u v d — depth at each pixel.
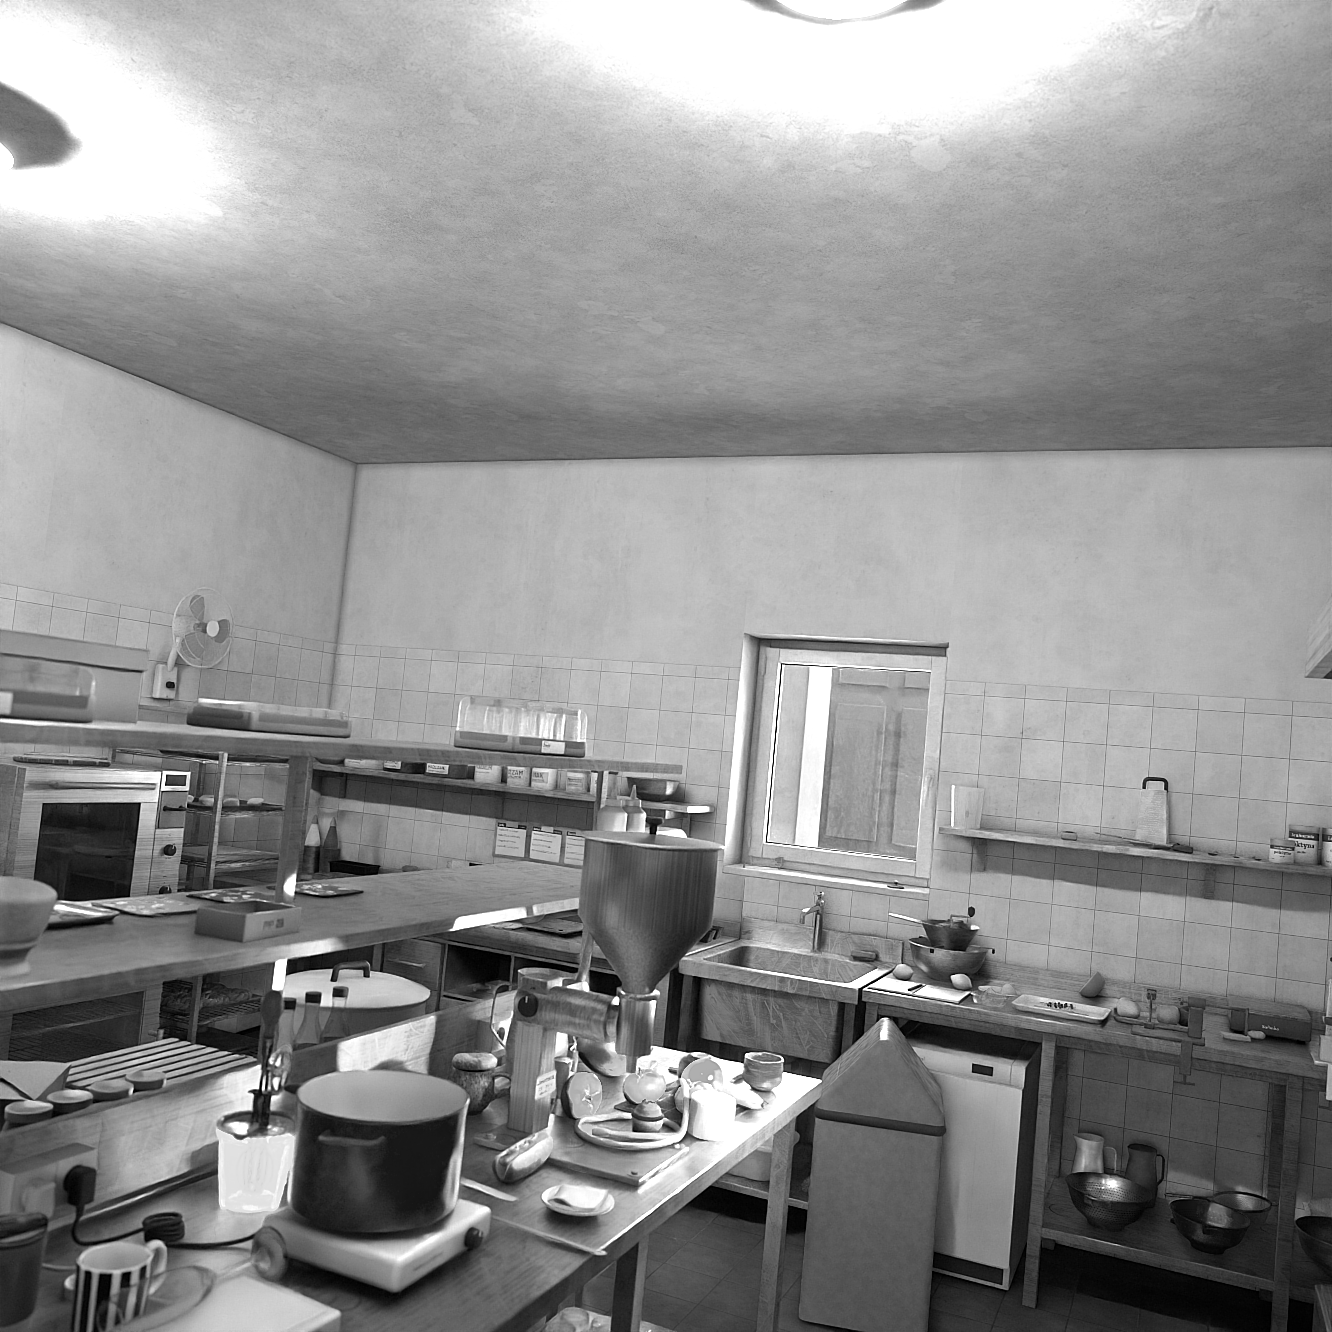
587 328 3.634
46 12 2.190
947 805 4.525
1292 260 2.730
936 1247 3.822
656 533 5.148
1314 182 2.378
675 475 5.138
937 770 4.738
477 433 5.039
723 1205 4.297
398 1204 1.592
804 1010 4.061
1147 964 4.185
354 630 5.768
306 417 5.031
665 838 2.153
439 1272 1.641
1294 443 4.109
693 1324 3.375
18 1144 1.580
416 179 2.742
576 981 2.376
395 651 5.652
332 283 3.449
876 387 3.940
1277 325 3.111
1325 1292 2.605
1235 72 2.043
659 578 5.121
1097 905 4.272
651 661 5.098
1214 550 4.230
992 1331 3.494
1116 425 4.102
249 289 3.559
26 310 3.939
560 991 2.231
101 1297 1.367
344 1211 1.578
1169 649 4.259
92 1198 1.612
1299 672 4.081
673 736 5.019
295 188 2.845
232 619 4.900
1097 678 4.351
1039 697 4.425
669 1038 4.368
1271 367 3.415
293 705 5.544
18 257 3.459
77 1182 1.595
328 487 5.681
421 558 5.646
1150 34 1.963
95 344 4.254
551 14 2.065
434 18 2.108
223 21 2.173
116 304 3.800
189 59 2.312
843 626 4.765
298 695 5.571
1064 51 2.032
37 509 4.269
